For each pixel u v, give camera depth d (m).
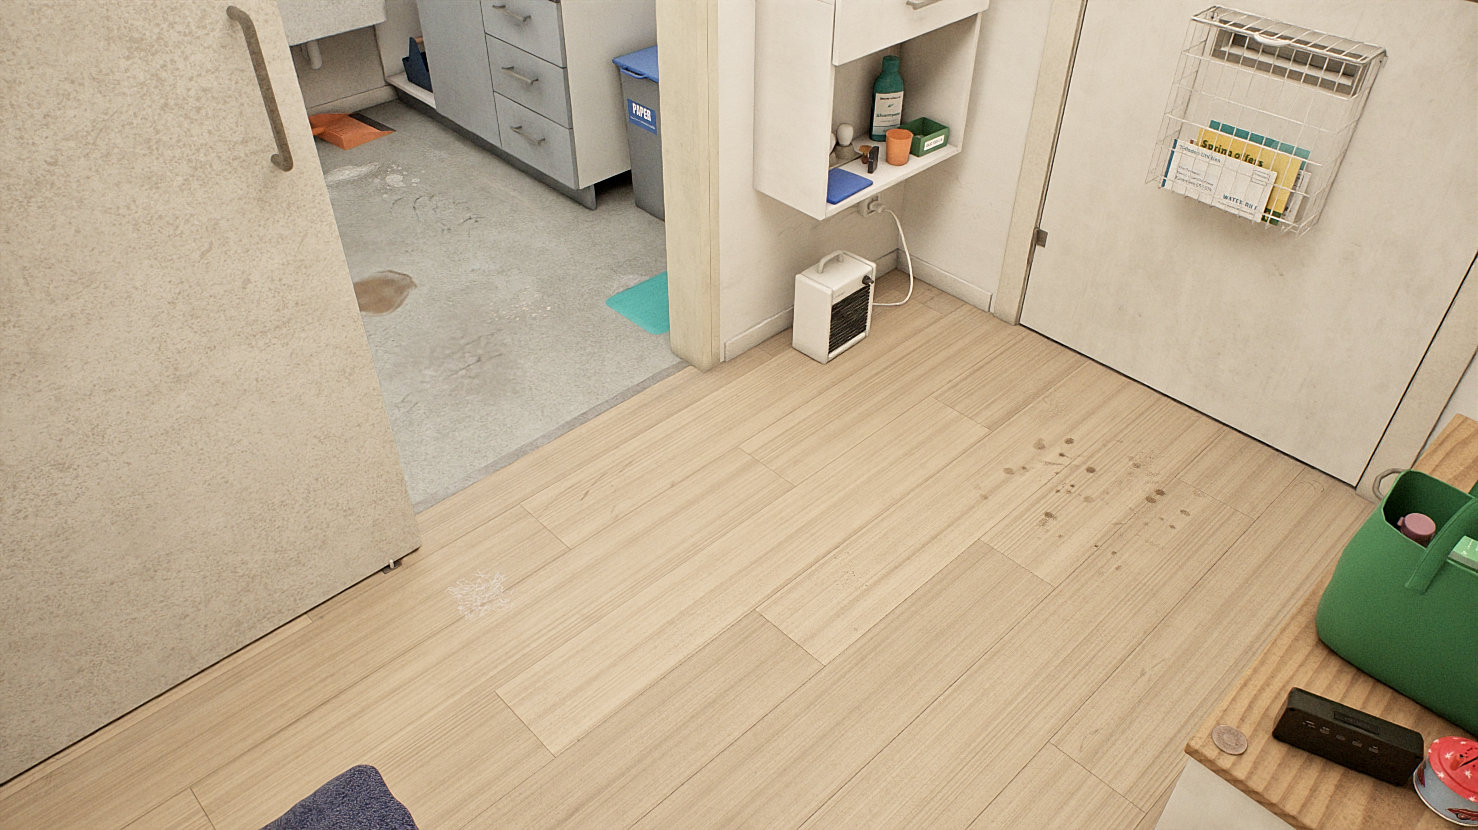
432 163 3.596
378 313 2.877
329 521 1.984
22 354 1.465
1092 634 2.023
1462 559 1.309
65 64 1.339
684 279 2.547
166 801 1.744
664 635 2.018
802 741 1.837
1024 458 2.420
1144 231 2.441
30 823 1.713
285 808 1.735
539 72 3.101
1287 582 2.128
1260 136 2.120
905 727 1.860
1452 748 1.229
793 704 1.897
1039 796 1.757
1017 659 1.976
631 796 1.754
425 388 2.618
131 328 1.554
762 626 2.035
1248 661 1.974
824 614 2.059
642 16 3.114
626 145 3.307
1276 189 2.097
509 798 1.751
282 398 1.788
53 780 1.774
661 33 2.205
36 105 1.338
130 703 1.862
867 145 2.530
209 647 1.926
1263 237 2.240
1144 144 2.346
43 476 1.565
